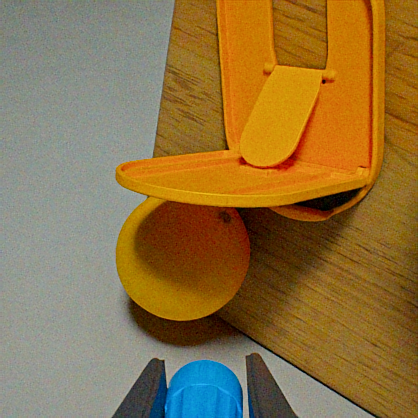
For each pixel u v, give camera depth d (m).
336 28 0.300
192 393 0.144
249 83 0.336
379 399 0.362
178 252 0.330
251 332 0.398
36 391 0.354
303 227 0.351
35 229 0.454
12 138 0.534
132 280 0.341
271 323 0.387
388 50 0.293
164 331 0.400
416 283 0.325
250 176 0.300
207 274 0.333
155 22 0.752
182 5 0.346
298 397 0.376
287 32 0.318
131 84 0.631
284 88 0.316
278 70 0.322
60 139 0.543
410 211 0.314
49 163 0.515
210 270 0.333
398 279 0.330
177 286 0.332
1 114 0.559
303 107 0.308
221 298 0.344
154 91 0.627
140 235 0.338
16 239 0.443
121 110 0.591
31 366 0.366
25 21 0.707
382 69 0.295
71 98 0.595
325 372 0.377
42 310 0.399
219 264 0.334
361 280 0.343
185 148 0.378
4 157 0.513
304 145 0.331
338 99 0.312
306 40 0.314
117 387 0.364
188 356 0.388
